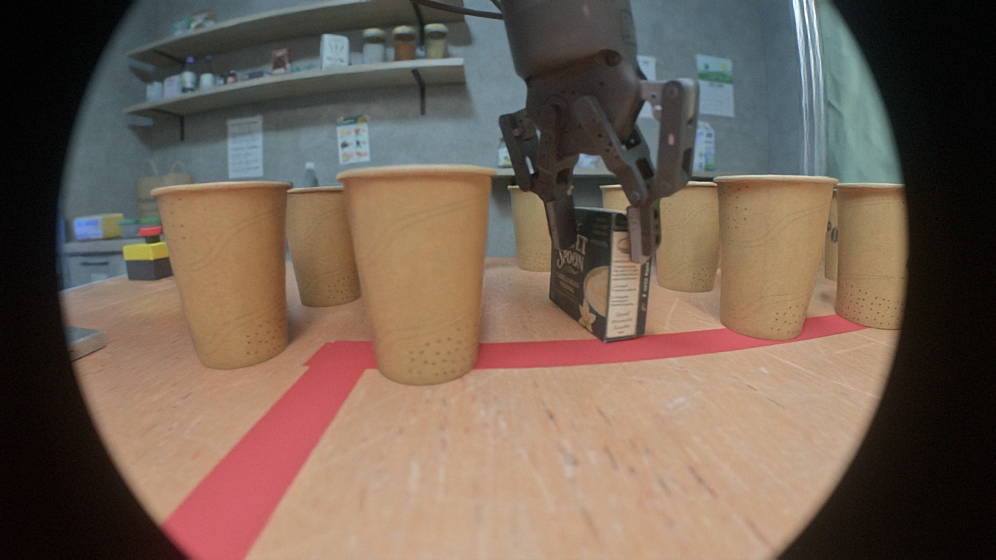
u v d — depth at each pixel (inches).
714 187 11.79
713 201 11.91
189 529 3.00
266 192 7.37
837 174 19.58
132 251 16.03
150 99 52.18
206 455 4.36
